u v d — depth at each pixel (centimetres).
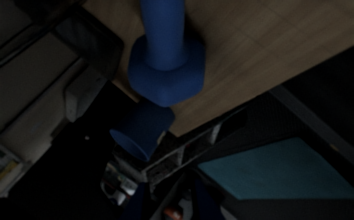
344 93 125.9
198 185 16.0
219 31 27.1
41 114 167.2
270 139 216.0
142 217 14.2
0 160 175.2
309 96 139.3
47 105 164.4
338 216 241.2
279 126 197.6
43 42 103.0
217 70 31.6
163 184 435.7
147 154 43.2
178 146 163.7
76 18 39.8
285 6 21.2
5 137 142.2
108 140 57.9
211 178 358.6
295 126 187.4
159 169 198.1
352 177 191.6
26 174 52.8
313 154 196.9
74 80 163.5
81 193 54.4
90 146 56.8
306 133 186.1
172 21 22.6
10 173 209.6
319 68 123.9
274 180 260.0
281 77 26.7
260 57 26.4
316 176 213.7
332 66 119.4
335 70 120.0
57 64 130.8
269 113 193.5
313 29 21.3
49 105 167.9
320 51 22.3
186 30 29.7
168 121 45.4
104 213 54.6
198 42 28.5
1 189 222.0
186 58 27.0
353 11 18.7
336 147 154.2
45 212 52.1
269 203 308.1
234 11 24.3
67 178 54.3
